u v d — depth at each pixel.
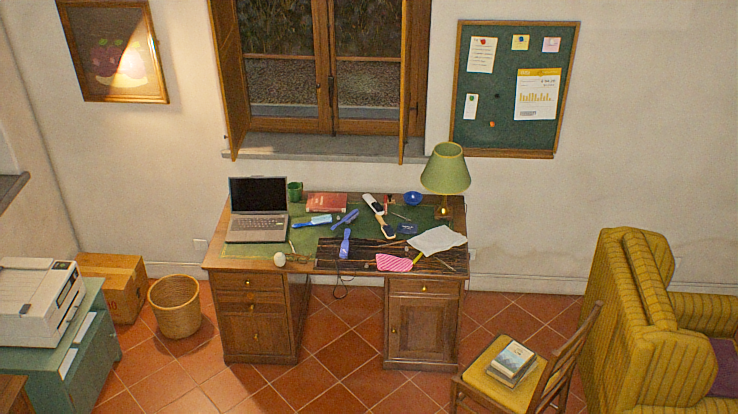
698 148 3.801
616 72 3.562
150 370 4.041
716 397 3.172
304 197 4.061
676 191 3.980
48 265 3.513
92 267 4.290
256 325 3.878
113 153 4.061
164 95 3.775
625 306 3.045
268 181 3.845
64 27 3.571
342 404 3.844
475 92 3.663
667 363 2.939
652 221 4.118
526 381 3.387
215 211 4.278
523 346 3.480
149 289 4.157
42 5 3.534
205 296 4.502
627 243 3.307
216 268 3.598
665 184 3.955
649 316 2.967
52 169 4.146
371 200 3.975
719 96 3.608
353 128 4.042
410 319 3.777
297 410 3.817
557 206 4.095
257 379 3.982
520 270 4.417
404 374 4.002
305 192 4.099
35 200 3.971
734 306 3.613
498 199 4.091
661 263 3.442
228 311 3.822
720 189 3.953
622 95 3.638
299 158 3.965
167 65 3.694
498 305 4.422
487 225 4.214
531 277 4.433
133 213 4.327
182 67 3.695
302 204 4.007
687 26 3.395
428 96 3.711
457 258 3.632
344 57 3.789
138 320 4.345
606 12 3.377
